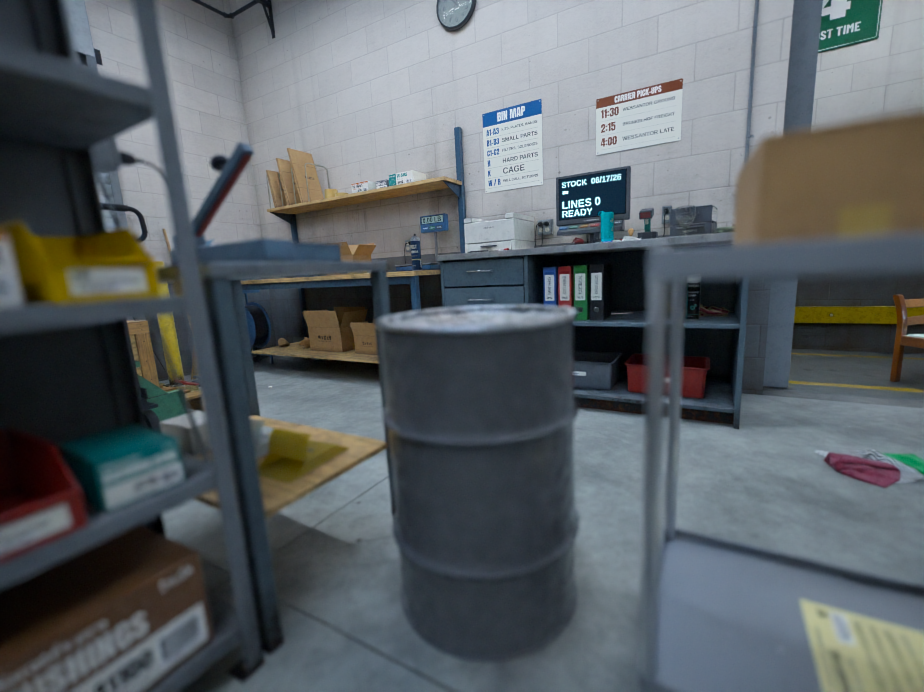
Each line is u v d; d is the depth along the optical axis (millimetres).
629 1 2560
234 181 1086
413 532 945
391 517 1485
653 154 2640
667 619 823
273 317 4783
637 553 1236
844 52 3310
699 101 2476
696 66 2454
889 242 456
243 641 902
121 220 3444
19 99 666
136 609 745
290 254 1066
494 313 1190
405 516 963
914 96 3170
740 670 715
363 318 3800
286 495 1040
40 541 625
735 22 2334
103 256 817
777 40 2262
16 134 810
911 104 3184
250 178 4495
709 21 2388
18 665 617
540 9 2814
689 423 2195
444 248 3510
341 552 1310
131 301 704
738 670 715
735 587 894
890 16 3159
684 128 2536
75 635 673
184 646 819
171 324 3569
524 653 925
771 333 2648
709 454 1836
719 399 2239
